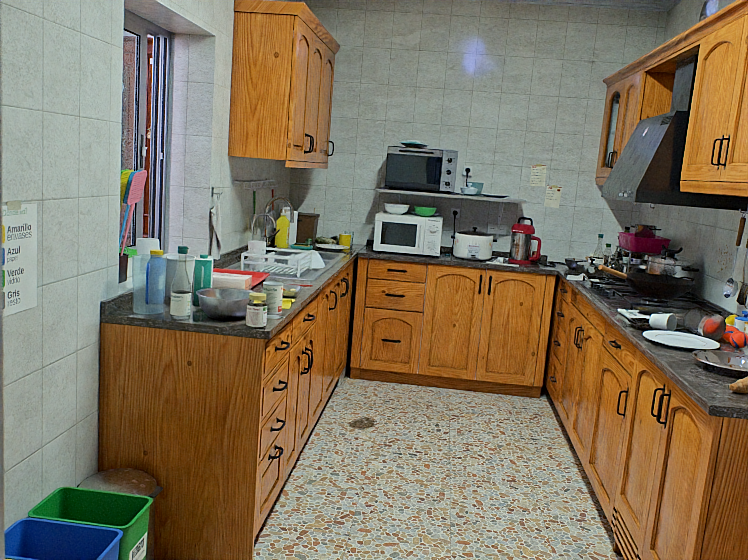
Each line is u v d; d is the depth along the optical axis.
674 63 3.607
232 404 2.419
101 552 2.002
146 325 2.408
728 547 1.986
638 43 4.789
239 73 3.584
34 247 1.986
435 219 4.689
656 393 2.466
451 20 4.893
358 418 4.146
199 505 2.490
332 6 4.962
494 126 4.972
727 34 2.755
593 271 4.358
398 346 4.779
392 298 4.729
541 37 4.849
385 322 4.764
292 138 3.642
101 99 2.293
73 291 2.229
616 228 4.991
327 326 3.785
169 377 2.428
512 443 3.947
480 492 3.306
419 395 4.659
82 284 2.282
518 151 4.980
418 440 3.883
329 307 3.786
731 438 1.939
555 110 4.912
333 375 4.232
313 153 4.249
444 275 4.676
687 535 2.054
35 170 1.962
